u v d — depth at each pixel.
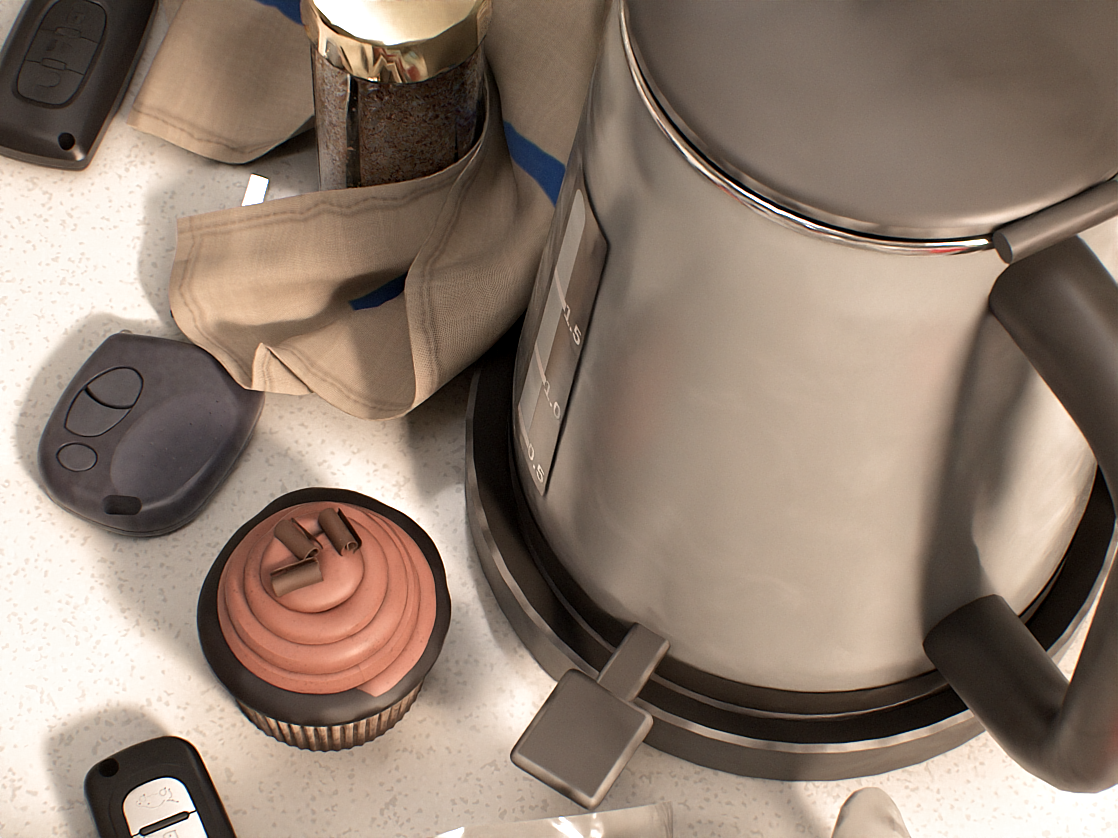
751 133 0.538
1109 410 0.530
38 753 0.703
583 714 0.670
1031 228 0.532
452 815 0.700
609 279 0.601
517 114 0.742
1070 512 0.674
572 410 0.649
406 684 0.678
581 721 0.669
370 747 0.708
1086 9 0.554
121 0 0.804
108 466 0.730
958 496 0.616
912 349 0.564
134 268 0.775
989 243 0.538
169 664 0.717
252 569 0.672
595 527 0.668
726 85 0.542
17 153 0.784
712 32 0.548
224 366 0.742
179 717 0.710
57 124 0.782
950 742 0.705
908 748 0.696
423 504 0.742
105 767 0.691
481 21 0.693
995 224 0.534
